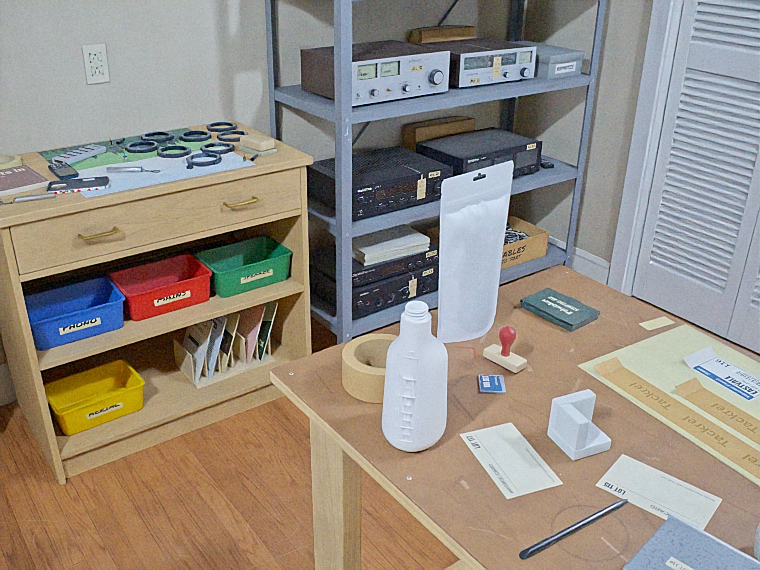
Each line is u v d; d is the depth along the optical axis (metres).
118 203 1.893
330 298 2.742
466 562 0.802
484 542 0.804
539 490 0.879
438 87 2.499
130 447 2.217
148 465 2.184
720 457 0.931
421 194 2.615
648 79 2.784
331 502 1.144
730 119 2.631
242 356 2.477
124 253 1.957
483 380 1.078
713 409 1.022
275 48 2.538
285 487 2.114
